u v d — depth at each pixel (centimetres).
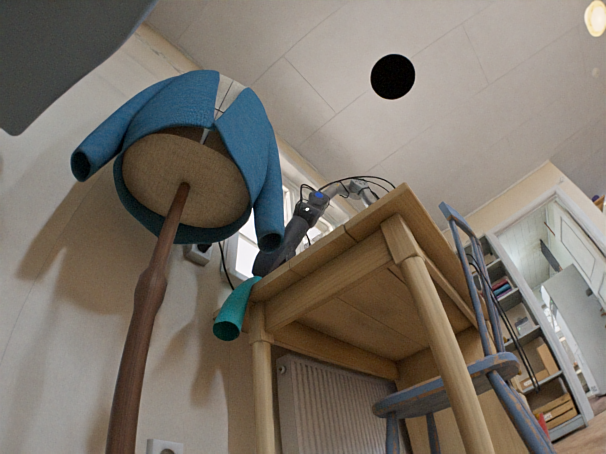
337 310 79.4
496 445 74.1
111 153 50.6
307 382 80.9
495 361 50.0
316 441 68.2
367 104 205.8
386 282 72.8
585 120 223.2
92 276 54.5
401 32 168.4
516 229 335.5
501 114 218.3
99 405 40.9
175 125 48.3
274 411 74.9
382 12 158.0
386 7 155.6
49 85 38.5
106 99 84.1
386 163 245.5
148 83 111.2
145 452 42.1
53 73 37.2
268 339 65.6
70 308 46.5
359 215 57.8
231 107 62.5
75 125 67.8
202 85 67.1
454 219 71.5
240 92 82.2
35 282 42.0
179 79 70.5
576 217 216.2
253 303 72.1
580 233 214.5
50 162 56.1
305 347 77.5
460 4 152.9
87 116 73.3
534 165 262.6
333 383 89.5
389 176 255.6
